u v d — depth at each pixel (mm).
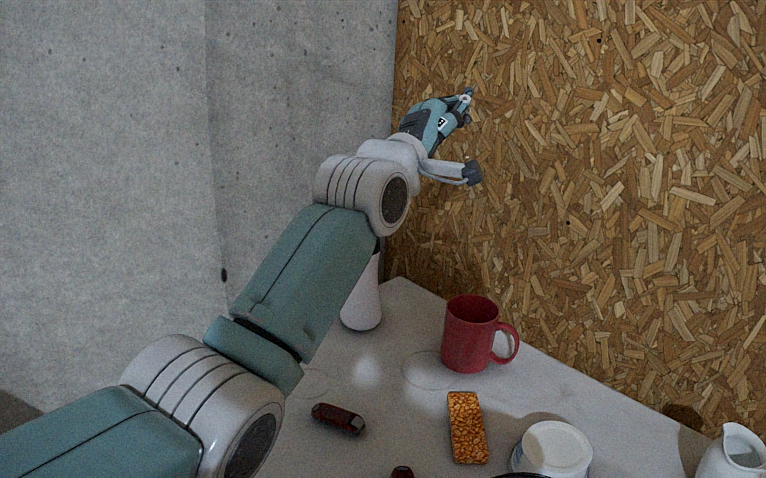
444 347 700
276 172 815
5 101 453
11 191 497
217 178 735
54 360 611
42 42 461
